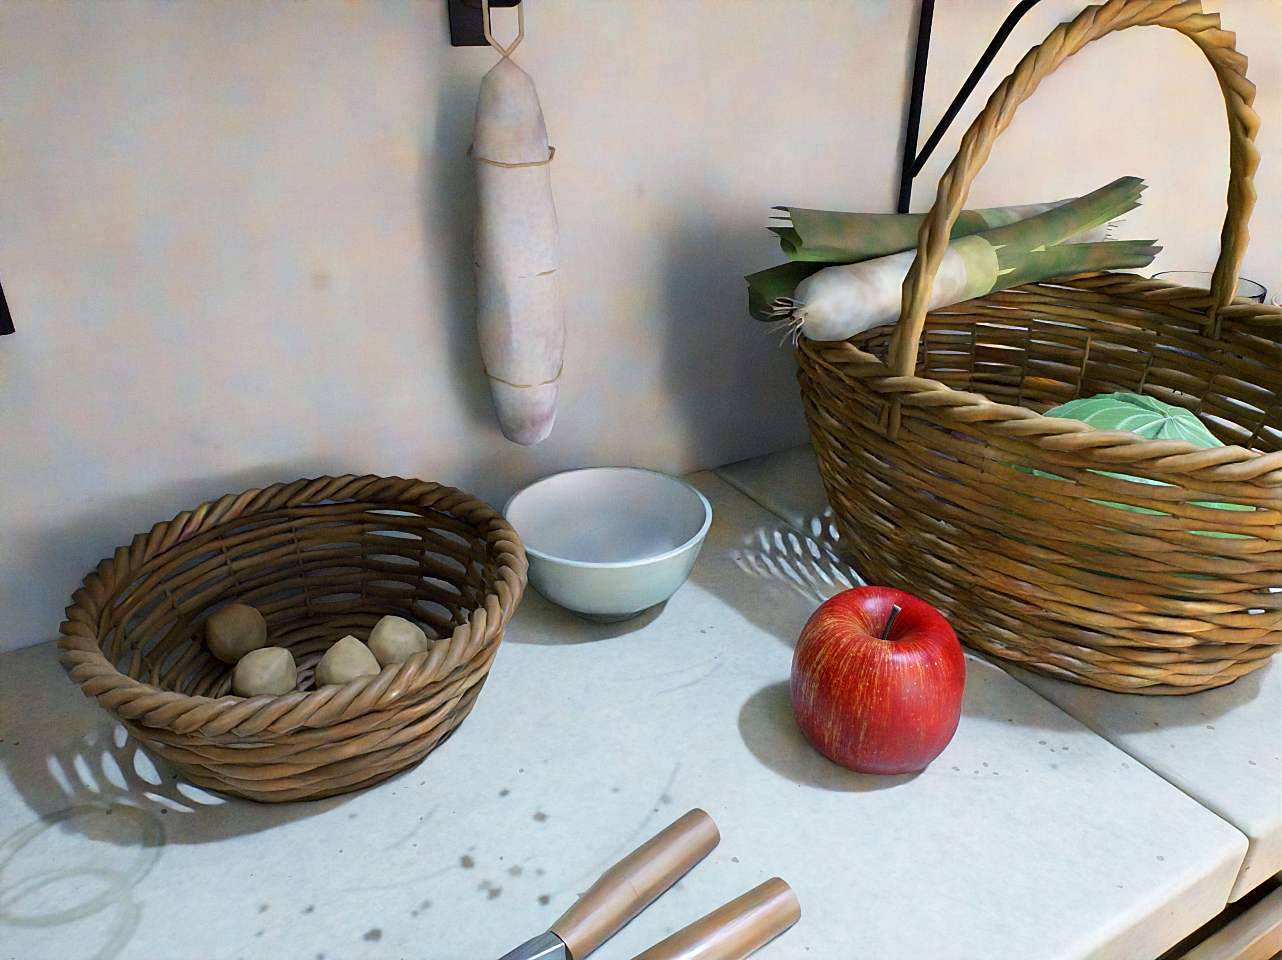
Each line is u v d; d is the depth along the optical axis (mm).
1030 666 477
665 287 620
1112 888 362
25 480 476
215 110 454
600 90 545
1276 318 524
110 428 486
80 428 479
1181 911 373
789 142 623
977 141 406
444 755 428
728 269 639
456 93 506
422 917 352
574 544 561
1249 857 393
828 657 394
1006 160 728
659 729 443
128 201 451
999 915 351
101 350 470
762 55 588
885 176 675
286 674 435
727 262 636
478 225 487
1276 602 396
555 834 387
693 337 647
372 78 483
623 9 533
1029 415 396
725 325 656
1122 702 458
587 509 567
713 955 321
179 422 502
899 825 390
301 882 366
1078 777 414
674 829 367
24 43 409
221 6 439
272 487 503
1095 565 413
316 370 527
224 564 495
